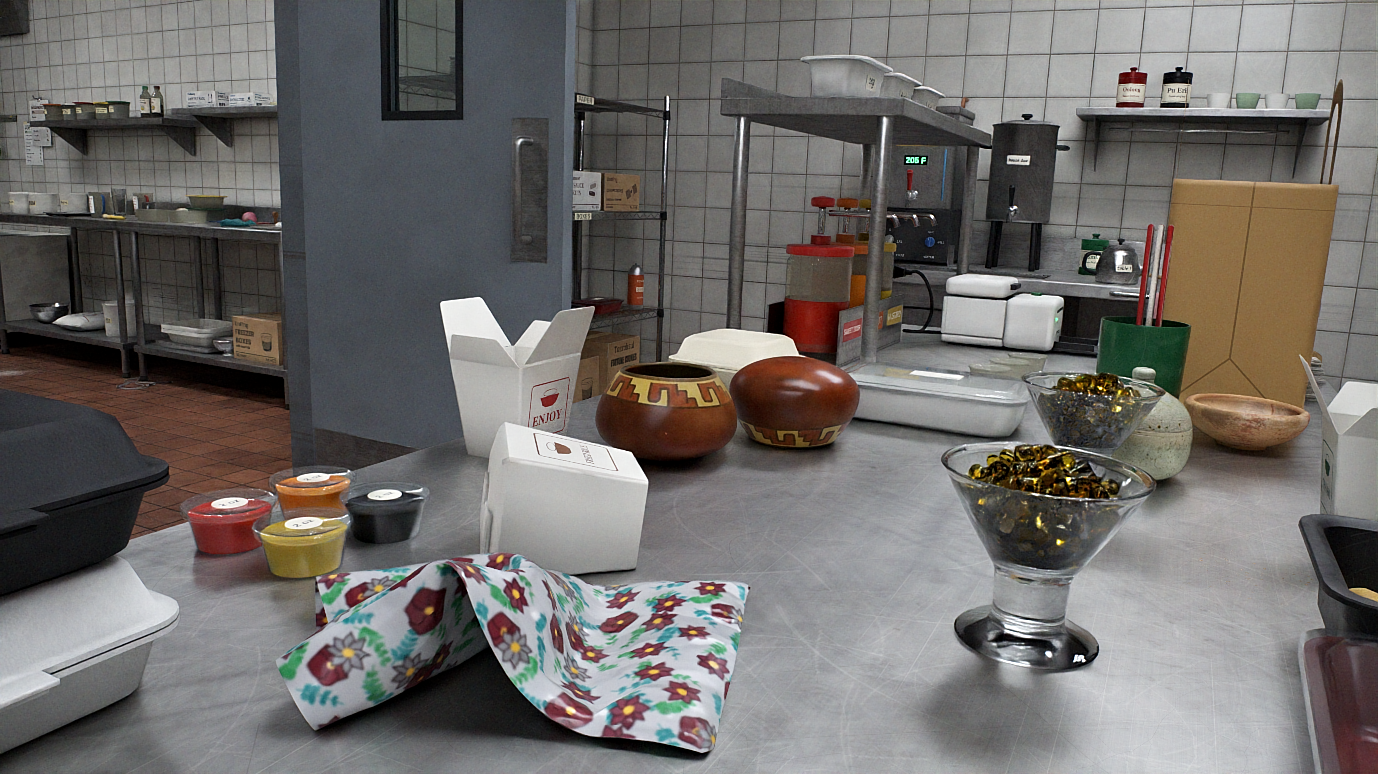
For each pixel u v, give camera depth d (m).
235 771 0.415
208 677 0.493
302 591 0.603
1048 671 0.536
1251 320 1.156
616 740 0.453
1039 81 3.458
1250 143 3.184
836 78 1.413
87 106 6.022
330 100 2.847
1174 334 1.078
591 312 0.919
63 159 6.230
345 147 2.849
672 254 4.262
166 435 4.168
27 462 0.404
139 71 5.731
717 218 4.134
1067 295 2.918
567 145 2.511
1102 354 1.129
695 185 4.156
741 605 0.574
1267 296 1.144
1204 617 0.614
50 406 0.450
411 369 2.871
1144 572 0.689
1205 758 0.452
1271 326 1.147
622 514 0.646
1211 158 3.245
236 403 4.819
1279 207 1.123
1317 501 0.878
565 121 2.490
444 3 3.415
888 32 3.675
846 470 0.926
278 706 0.469
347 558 0.660
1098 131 3.339
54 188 6.328
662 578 0.648
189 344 5.176
